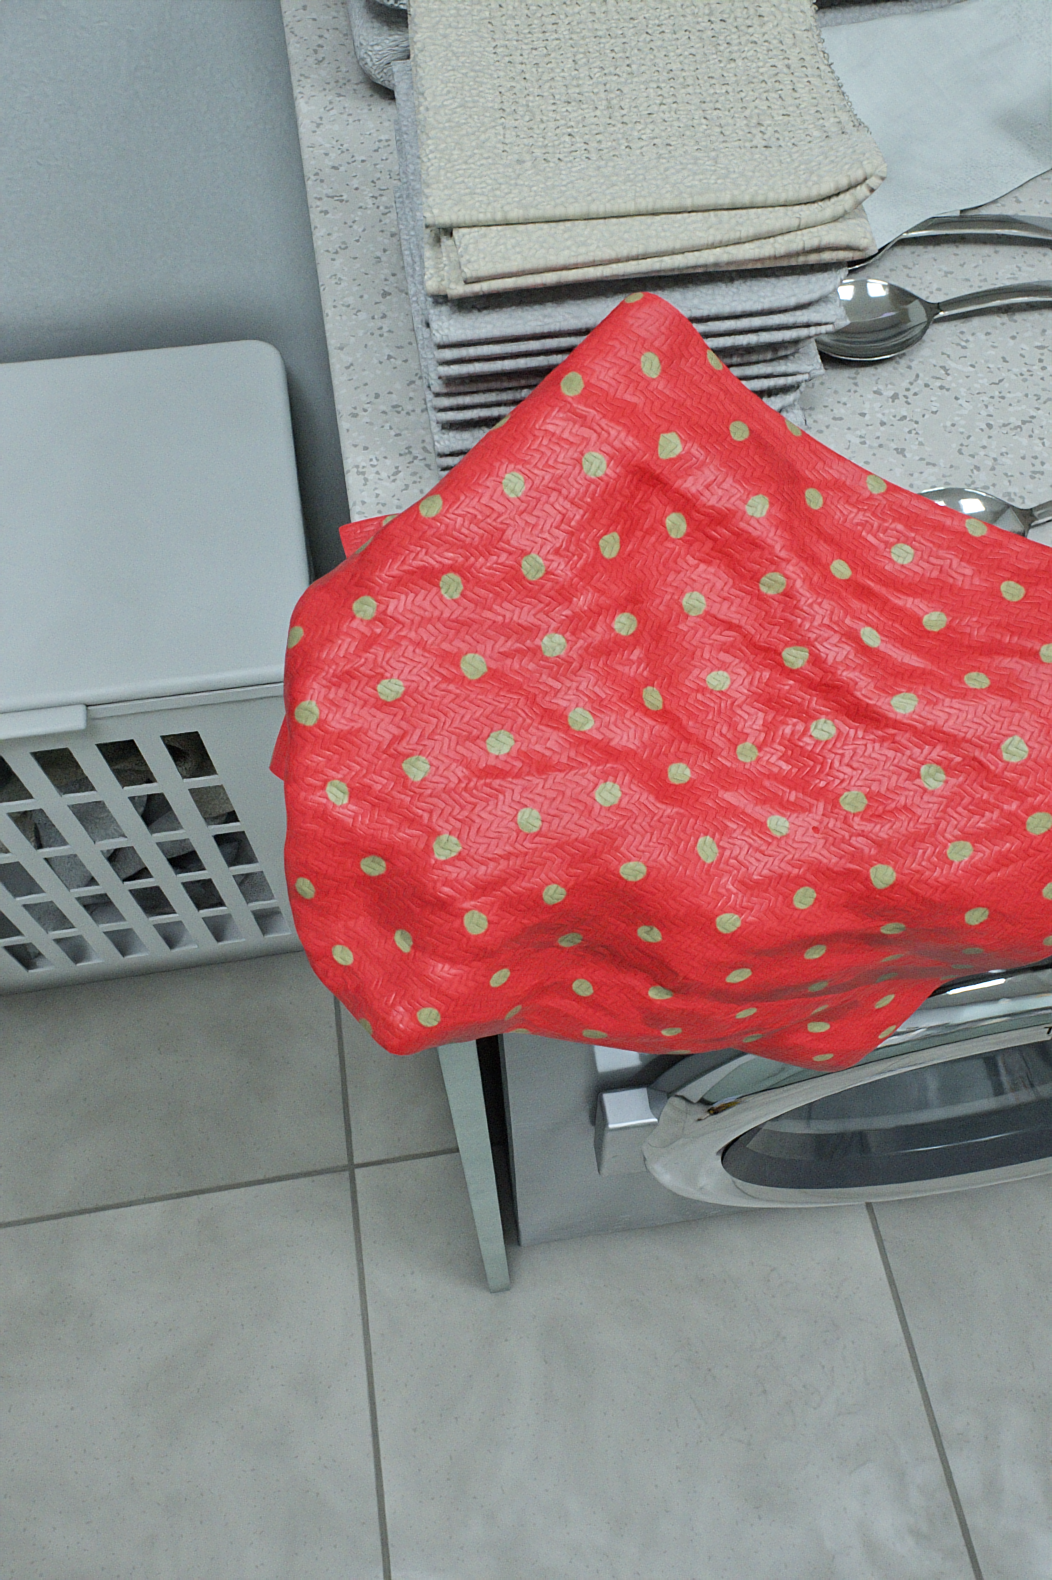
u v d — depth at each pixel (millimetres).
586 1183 1069
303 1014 1390
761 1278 1260
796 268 497
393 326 598
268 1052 1370
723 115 497
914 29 664
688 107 500
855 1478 1181
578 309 488
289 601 965
